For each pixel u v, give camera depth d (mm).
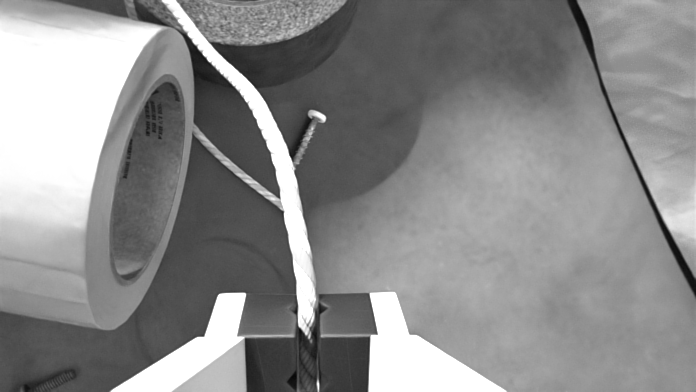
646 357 277
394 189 280
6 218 157
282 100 283
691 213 284
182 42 215
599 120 297
